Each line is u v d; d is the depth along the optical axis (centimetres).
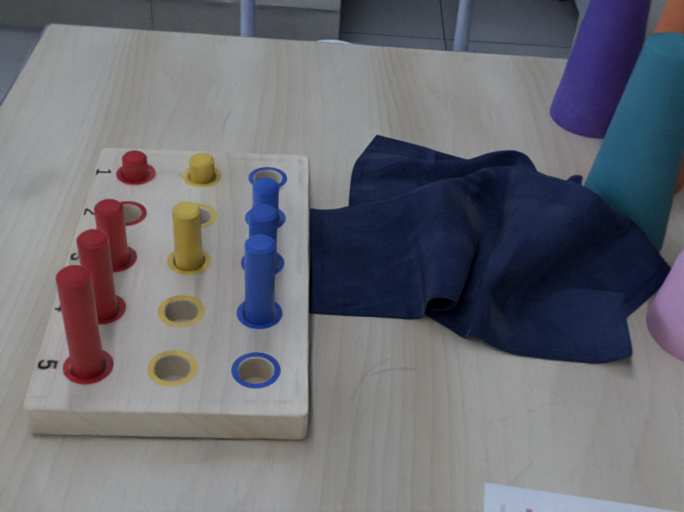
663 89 65.1
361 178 79.5
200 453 56.9
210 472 55.9
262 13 244.9
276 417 56.3
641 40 82.4
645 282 70.2
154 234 68.3
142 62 92.8
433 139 85.2
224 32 248.8
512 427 59.9
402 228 72.3
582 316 66.3
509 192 73.7
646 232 71.8
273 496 54.9
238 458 56.8
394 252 71.5
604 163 70.6
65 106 85.8
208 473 55.9
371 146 83.4
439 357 64.3
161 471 55.8
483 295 65.6
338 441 58.3
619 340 64.1
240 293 64.1
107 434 57.0
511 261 67.1
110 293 60.5
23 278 67.9
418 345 65.0
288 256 67.3
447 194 71.7
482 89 92.7
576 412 61.2
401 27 264.9
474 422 60.1
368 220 73.5
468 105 90.2
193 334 60.8
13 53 240.9
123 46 95.1
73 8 245.8
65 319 54.5
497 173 75.1
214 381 57.8
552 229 67.8
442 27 266.4
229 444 57.6
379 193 78.1
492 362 64.2
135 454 56.6
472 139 85.6
